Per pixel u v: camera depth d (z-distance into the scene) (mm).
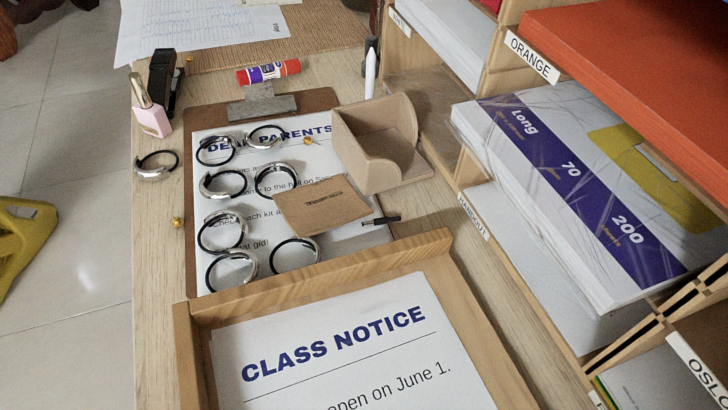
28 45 2159
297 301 403
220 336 378
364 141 558
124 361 1097
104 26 2297
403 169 527
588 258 276
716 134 235
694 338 261
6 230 1223
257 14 806
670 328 269
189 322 355
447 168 526
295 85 659
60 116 1768
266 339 377
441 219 488
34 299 1207
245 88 605
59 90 1893
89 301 1208
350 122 542
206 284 416
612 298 257
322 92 643
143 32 758
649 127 253
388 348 373
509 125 366
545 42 318
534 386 366
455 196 511
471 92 432
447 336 381
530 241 447
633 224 295
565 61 304
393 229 477
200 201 495
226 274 431
